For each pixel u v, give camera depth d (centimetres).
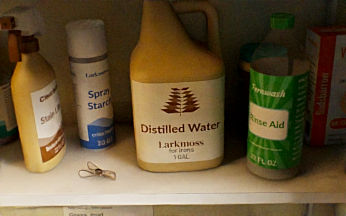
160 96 67.2
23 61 69.1
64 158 78.3
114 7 81.4
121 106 89.2
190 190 68.3
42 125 71.3
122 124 89.6
